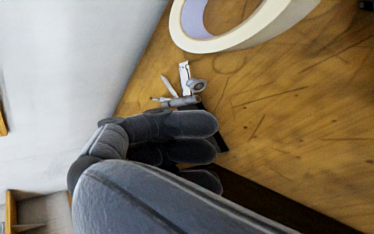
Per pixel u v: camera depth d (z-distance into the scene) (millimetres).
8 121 397
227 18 185
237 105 185
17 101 354
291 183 153
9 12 227
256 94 169
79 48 293
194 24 206
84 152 60
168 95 272
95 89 382
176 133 77
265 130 166
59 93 365
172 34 216
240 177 185
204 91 217
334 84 126
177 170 88
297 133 146
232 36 156
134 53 329
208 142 78
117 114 431
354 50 117
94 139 69
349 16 117
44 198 938
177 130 76
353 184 123
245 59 174
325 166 134
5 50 265
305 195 146
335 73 125
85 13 250
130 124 84
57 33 264
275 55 153
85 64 322
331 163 131
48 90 351
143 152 90
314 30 132
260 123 169
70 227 838
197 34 198
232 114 191
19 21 238
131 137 82
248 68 173
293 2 122
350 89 120
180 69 238
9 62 282
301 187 147
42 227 833
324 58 129
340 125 126
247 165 183
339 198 130
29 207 900
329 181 133
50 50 283
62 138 515
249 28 144
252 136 176
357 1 114
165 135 81
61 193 962
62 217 870
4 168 579
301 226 129
